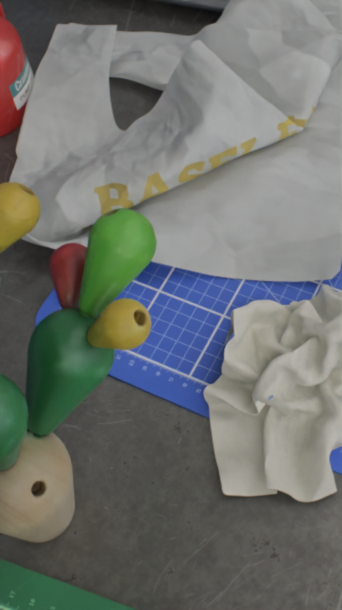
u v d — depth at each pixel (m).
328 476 0.494
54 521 0.462
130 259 0.425
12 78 0.663
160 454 0.526
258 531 0.495
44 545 0.496
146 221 0.433
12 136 0.691
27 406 0.402
